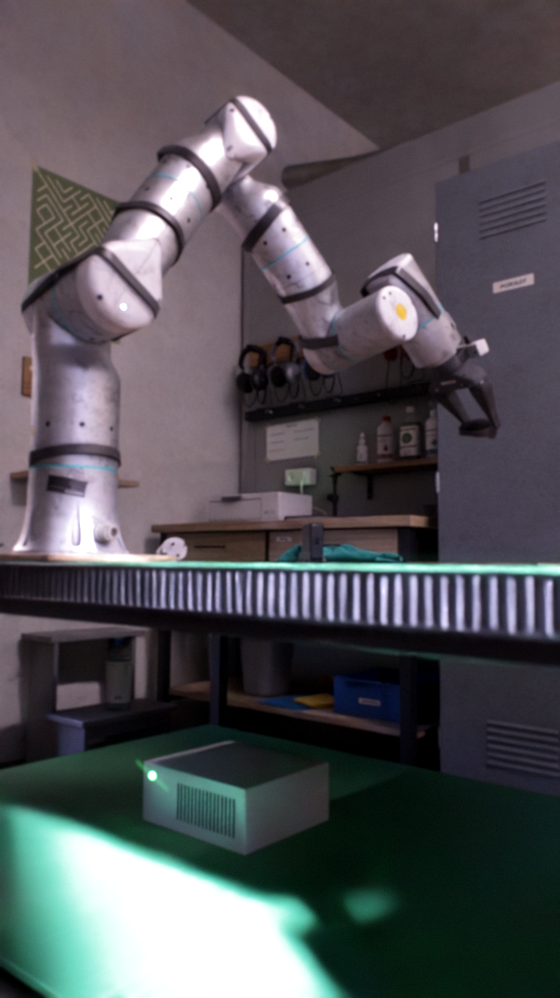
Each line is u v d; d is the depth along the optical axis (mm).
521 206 2178
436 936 1070
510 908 1159
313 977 962
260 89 3827
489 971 980
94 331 1048
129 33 3192
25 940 1047
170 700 3014
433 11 3506
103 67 3078
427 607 545
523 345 2143
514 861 1343
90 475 1040
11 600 976
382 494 3013
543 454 2082
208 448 3420
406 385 2926
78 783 1783
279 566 676
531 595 499
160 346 3234
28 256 2772
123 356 3081
